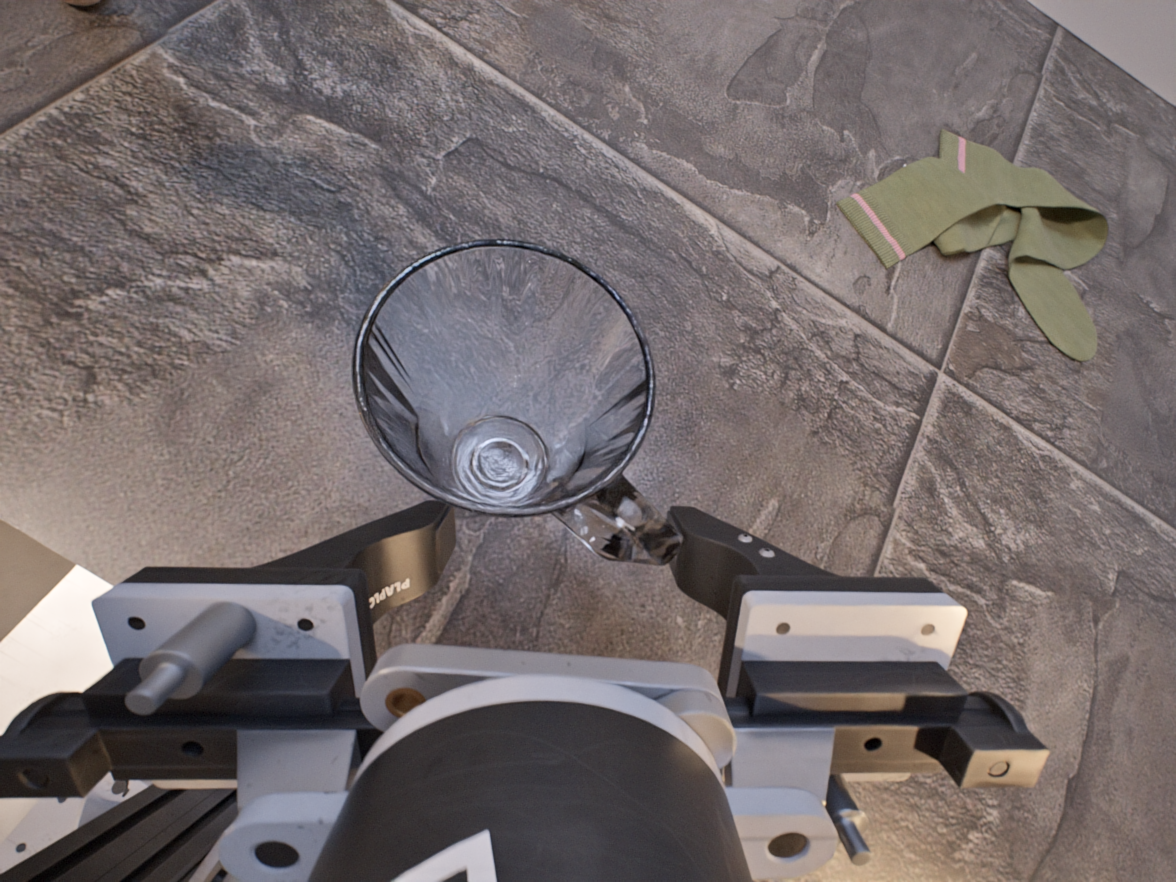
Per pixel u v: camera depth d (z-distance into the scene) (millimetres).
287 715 79
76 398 206
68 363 209
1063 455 324
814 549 263
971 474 302
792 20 390
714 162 327
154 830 285
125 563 194
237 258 237
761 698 82
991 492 301
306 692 78
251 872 64
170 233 234
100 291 219
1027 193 381
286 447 219
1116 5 458
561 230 284
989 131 408
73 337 212
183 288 228
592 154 305
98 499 198
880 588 93
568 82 318
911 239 345
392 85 286
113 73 250
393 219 262
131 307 220
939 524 286
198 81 259
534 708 55
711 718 65
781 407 284
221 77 263
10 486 192
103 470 201
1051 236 383
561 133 305
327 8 291
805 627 88
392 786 51
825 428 287
